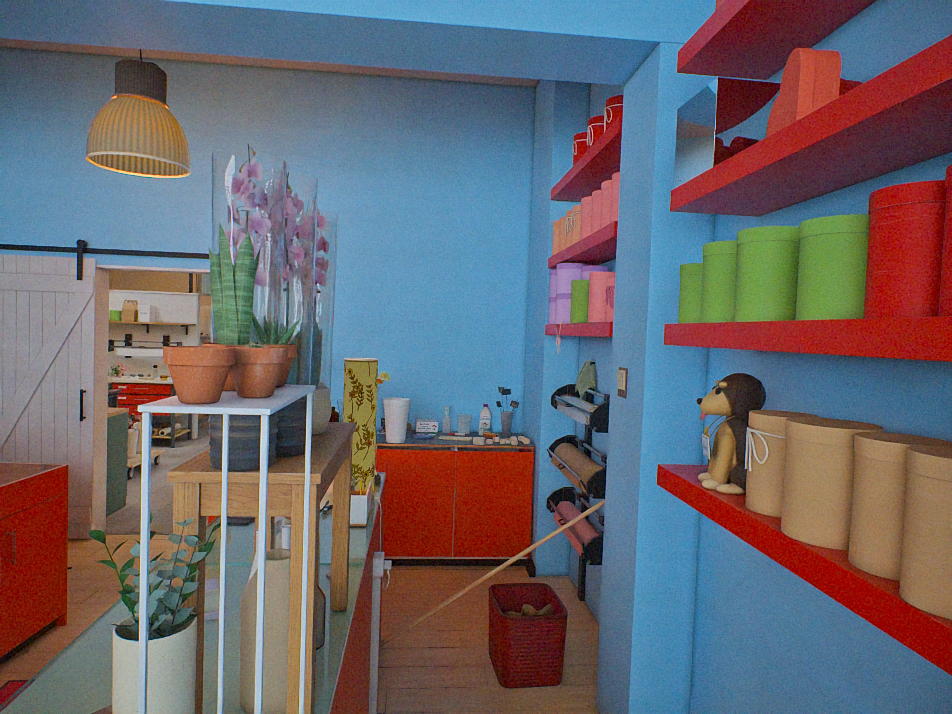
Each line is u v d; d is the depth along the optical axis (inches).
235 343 35.71
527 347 198.99
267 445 29.23
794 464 53.17
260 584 29.43
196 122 189.97
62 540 134.86
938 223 41.56
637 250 100.20
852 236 49.49
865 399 61.96
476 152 198.23
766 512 60.06
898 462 44.16
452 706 112.62
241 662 50.16
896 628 41.24
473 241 199.37
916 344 40.36
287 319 51.79
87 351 187.60
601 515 147.76
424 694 116.02
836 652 64.95
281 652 49.39
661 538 96.58
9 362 185.69
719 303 68.99
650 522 96.30
